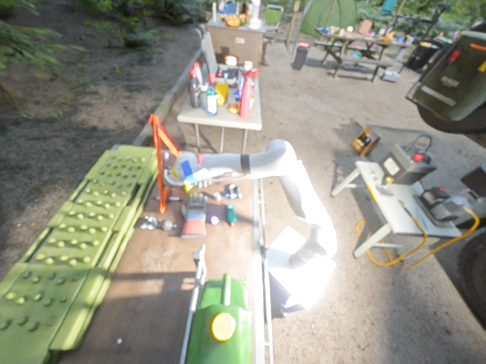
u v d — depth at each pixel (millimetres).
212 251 771
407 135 2853
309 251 734
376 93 3940
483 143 1479
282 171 521
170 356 552
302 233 1557
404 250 1543
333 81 4187
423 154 1291
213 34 2401
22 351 476
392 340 1130
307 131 2649
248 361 385
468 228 1441
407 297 1300
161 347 563
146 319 604
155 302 636
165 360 545
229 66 1757
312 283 881
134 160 944
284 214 1666
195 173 563
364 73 4839
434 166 1208
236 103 1333
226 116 1257
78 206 757
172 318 612
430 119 1585
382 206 1217
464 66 1230
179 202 915
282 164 506
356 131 2784
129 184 843
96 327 579
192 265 727
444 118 1369
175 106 2754
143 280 677
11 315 516
